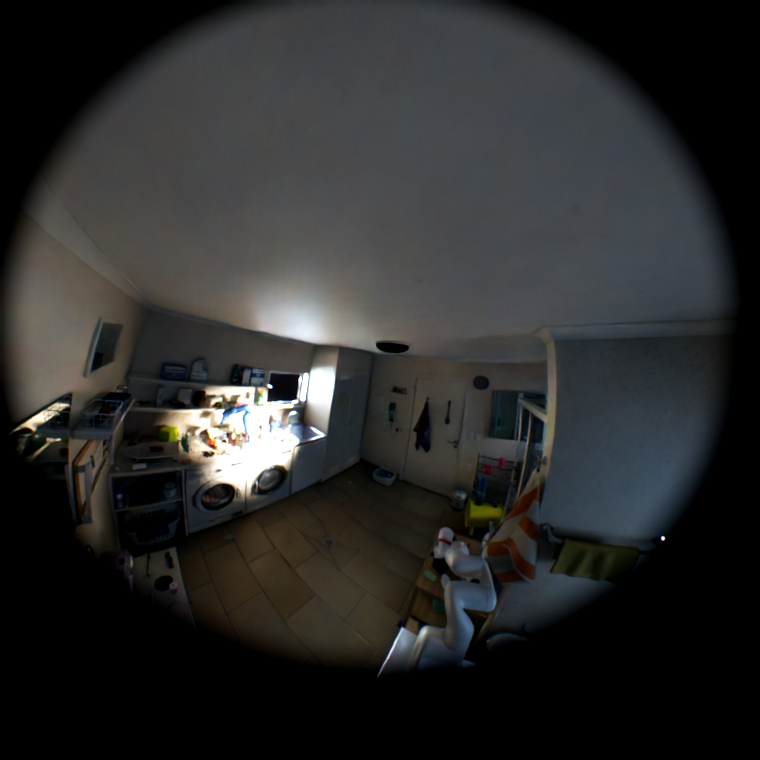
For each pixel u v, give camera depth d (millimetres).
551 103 56
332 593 597
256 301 714
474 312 543
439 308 554
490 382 2165
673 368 243
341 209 216
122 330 665
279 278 460
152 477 853
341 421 2586
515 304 428
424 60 55
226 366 1824
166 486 785
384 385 3124
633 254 145
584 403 428
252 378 1942
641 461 231
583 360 470
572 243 180
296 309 777
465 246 254
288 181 171
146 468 690
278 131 111
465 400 2277
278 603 445
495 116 81
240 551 773
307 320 996
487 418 2035
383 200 195
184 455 1023
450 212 196
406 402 2791
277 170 155
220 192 177
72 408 261
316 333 1512
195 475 957
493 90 63
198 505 870
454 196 171
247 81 64
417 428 2542
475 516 1248
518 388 1926
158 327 1246
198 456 1091
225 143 114
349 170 157
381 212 215
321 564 845
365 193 187
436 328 825
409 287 435
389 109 93
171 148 102
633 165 60
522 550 306
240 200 195
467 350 1517
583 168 89
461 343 1172
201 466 1012
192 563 504
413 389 2784
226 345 1845
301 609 439
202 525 843
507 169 122
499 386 2079
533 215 163
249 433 1456
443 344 1303
